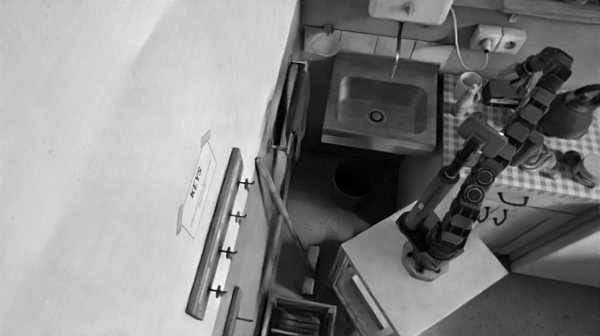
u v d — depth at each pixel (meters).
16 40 0.244
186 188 0.593
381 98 1.795
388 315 1.384
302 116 1.420
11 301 0.275
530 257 1.978
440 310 1.391
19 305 0.284
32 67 0.260
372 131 1.588
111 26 0.340
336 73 1.726
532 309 2.099
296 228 2.308
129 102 0.389
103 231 0.380
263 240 1.604
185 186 0.587
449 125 1.616
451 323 2.067
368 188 2.310
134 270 0.461
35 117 0.270
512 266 2.139
